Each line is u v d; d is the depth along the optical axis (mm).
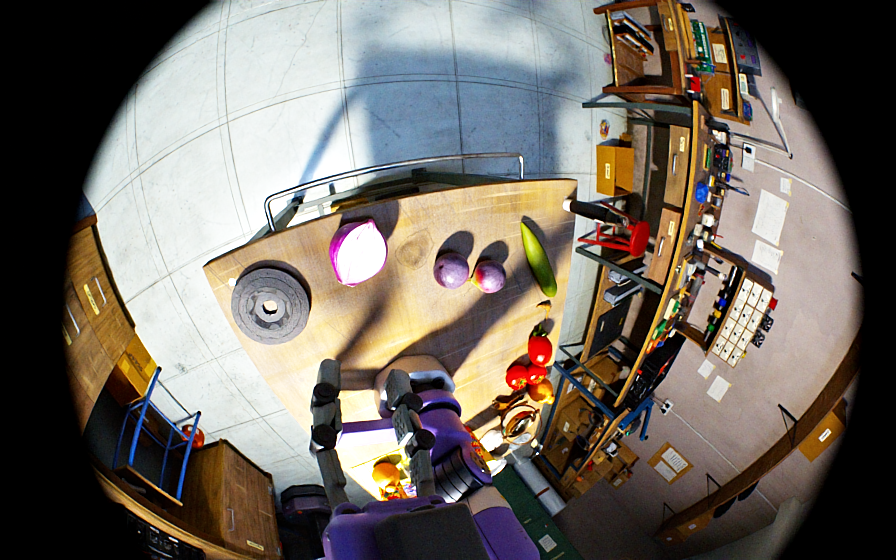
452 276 350
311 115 712
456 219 365
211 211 675
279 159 742
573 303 2122
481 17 705
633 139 1522
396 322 403
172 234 595
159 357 721
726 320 1151
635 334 2230
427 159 342
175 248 628
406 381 162
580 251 1760
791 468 607
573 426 2543
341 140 829
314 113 714
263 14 309
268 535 956
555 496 2982
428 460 123
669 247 1105
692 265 1056
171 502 430
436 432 353
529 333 583
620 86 1059
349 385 417
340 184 924
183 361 824
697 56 583
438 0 586
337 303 341
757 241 925
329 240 295
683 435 1828
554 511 2808
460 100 944
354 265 286
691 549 1512
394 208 316
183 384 856
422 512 69
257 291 265
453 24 696
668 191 985
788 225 654
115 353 388
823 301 484
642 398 1590
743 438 1172
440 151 1045
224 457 1002
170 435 780
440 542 62
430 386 430
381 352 417
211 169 594
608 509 2874
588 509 2959
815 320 563
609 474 2895
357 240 273
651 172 1526
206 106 436
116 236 375
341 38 564
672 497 1946
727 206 1063
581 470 2388
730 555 810
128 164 290
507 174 1257
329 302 334
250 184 725
